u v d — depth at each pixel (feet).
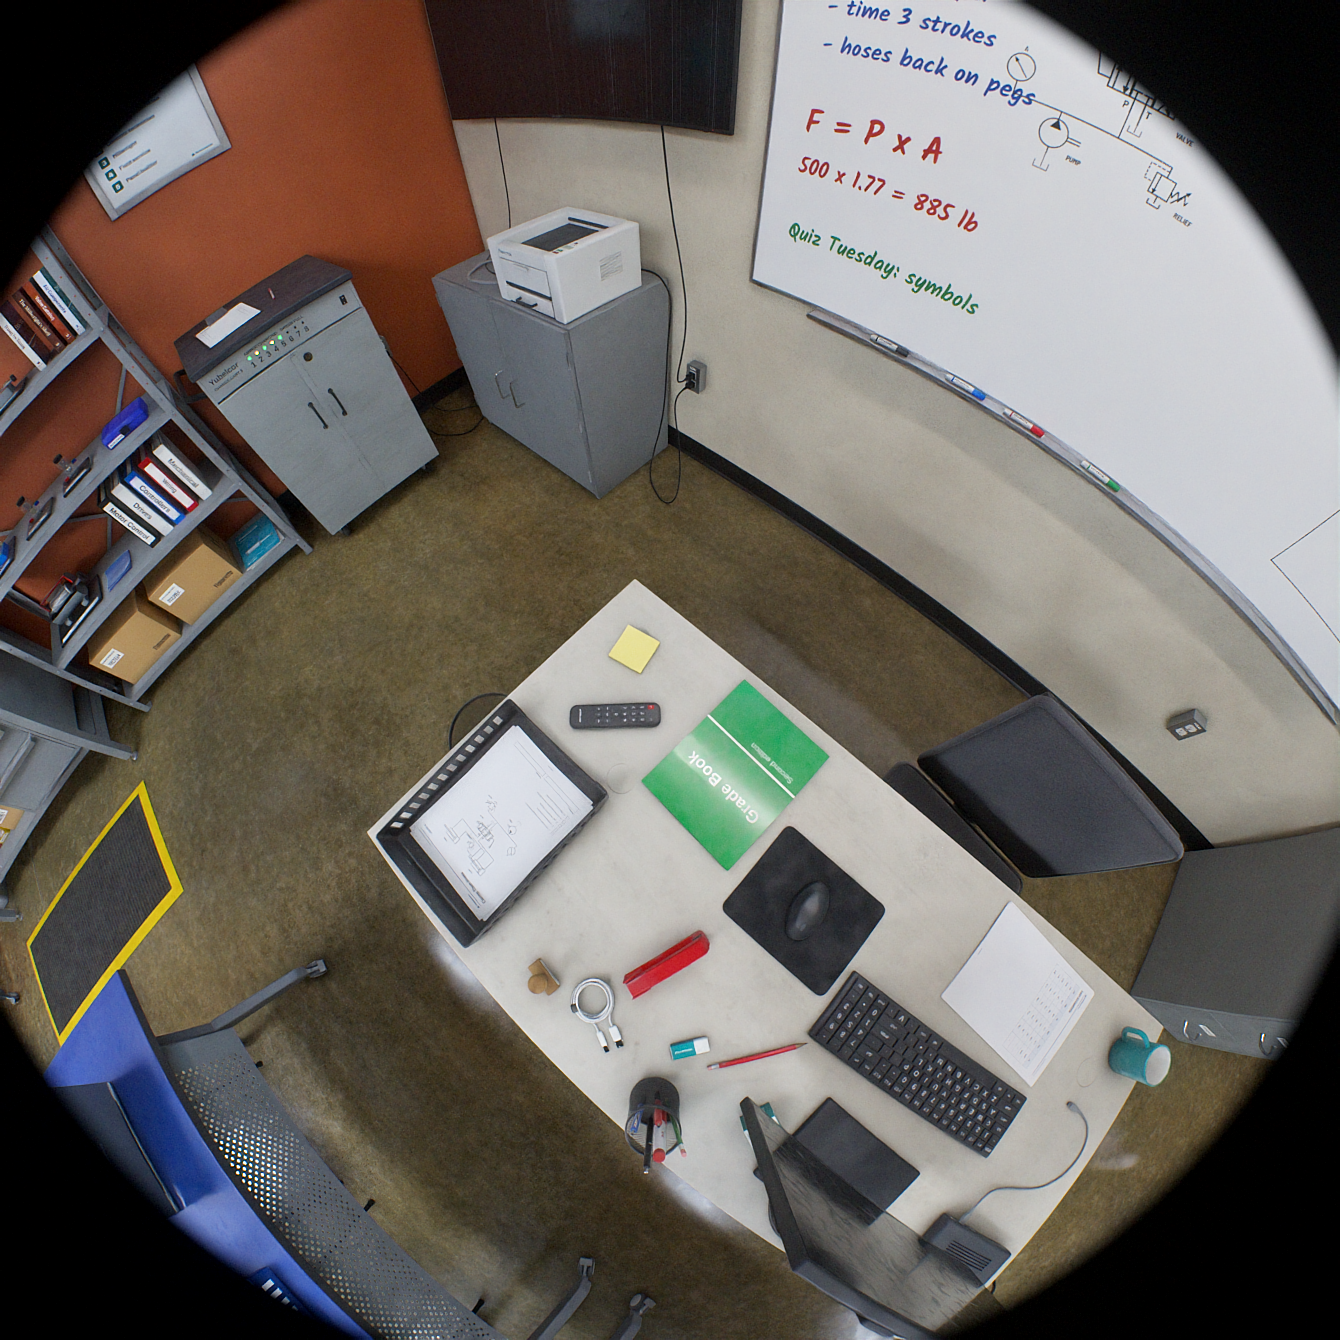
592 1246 2.966
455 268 5.140
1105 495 3.073
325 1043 3.802
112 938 4.006
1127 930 3.919
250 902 4.410
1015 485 3.689
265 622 6.003
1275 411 1.605
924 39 1.586
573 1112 3.612
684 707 2.800
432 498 6.809
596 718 2.730
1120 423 2.598
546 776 2.633
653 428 6.473
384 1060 3.772
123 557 4.521
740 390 5.350
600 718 2.729
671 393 6.255
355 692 5.503
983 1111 1.715
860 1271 0.770
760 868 2.395
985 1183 1.555
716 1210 3.133
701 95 2.645
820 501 5.750
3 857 3.758
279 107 2.980
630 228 3.915
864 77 2.034
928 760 3.296
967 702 5.207
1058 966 2.039
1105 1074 1.713
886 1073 1.886
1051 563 3.895
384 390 5.300
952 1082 1.811
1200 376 1.924
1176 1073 3.025
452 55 3.312
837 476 5.254
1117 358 2.322
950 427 3.803
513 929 2.305
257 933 4.264
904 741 5.051
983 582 4.699
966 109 1.823
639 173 3.862
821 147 2.660
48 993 3.463
